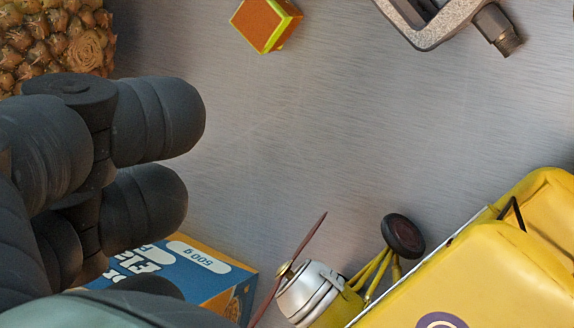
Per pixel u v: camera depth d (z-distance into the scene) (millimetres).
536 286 416
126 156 169
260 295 694
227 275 673
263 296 693
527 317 424
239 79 661
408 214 609
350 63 608
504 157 563
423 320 443
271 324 694
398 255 596
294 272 569
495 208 510
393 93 595
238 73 660
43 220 171
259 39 613
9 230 115
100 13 665
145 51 704
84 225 179
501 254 414
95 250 183
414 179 601
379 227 623
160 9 686
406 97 591
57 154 150
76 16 644
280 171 659
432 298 436
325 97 624
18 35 621
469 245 417
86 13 650
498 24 527
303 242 581
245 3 613
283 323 688
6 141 139
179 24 680
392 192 612
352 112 615
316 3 612
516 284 417
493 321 431
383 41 591
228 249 701
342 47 609
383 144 608
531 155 554
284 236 669
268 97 650
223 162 685
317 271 542
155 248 690
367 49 599
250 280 681
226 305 662
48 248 168
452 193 588
